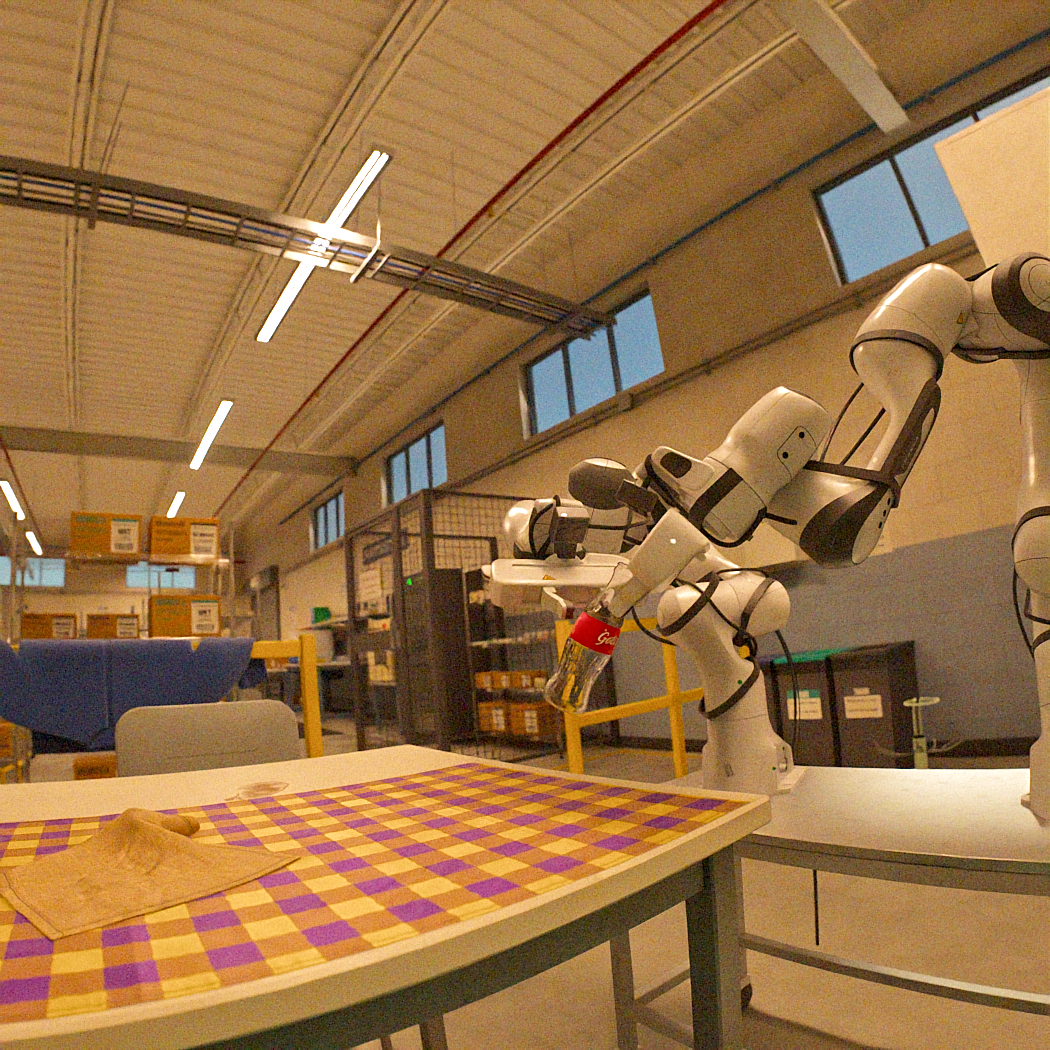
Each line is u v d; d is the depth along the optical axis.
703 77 3.642
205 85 3.186
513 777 0.803
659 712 4.536
